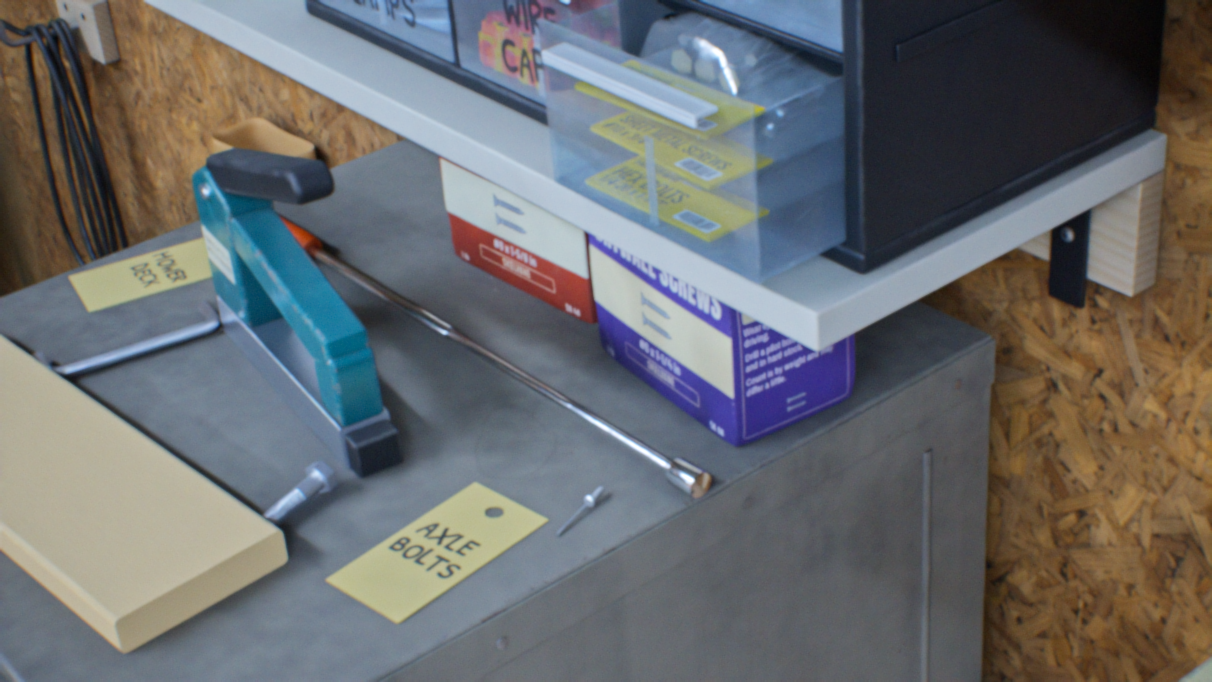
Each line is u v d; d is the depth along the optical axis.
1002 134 0.852
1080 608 1.113
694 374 0.952
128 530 0.894
